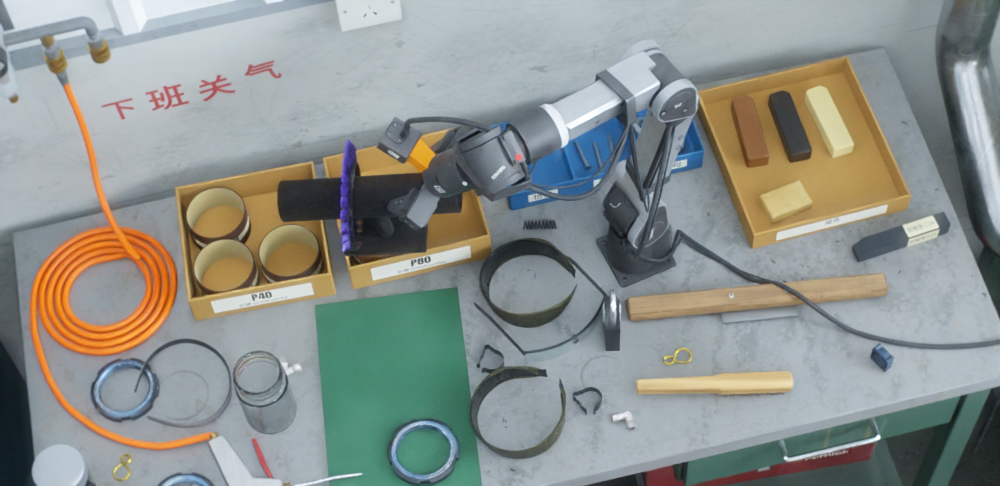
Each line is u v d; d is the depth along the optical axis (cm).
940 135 306.7
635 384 247.0
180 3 234.0
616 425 244.0
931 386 245.4
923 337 249.3
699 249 257.7
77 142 251.4
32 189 258.3
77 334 253.0
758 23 265.8
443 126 270.0
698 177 263.9
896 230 255.4
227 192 259.9
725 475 257.7
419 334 251.5
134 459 243.5
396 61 253.4
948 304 251.8
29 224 265.7
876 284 250.0
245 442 244.3
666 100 218.6
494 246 259.0
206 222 262.1
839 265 255.6
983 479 329.4
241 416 246.4
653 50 222.2
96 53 226.8
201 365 250.6
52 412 247.5
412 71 256.3
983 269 318.9
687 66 271.3
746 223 256.5
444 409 245.5
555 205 262.2
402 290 255.7
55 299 255.7
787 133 264.0
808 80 271.8
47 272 258.0
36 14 228.5
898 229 255.5
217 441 242.1
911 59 283.8
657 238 247.3
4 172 253.1
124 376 250.0
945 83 270.7
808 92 267.7
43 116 244.4
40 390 249.3
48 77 237.4
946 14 262.7
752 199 261.2
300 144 265.2
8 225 264.6
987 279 319.6
